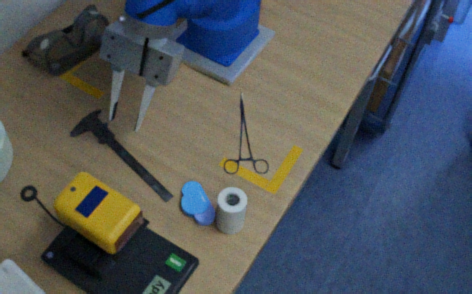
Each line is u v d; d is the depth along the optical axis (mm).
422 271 1720
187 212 828
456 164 2003
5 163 843
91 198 643
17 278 653
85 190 650
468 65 2358
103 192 650
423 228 1822
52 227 807
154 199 852
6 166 849
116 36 728
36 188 847
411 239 1793
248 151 921
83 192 648
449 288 1684
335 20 1150
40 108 950
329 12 1165
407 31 1847
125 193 855
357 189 1907
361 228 1811
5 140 841
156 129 937
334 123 971
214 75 1011
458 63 2360
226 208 765
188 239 813
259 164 906
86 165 882
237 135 940
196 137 932
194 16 712
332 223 1817
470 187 1940
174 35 1065
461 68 2341
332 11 1168
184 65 1036
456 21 2525
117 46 736
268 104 988
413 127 2102
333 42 1105
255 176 890
